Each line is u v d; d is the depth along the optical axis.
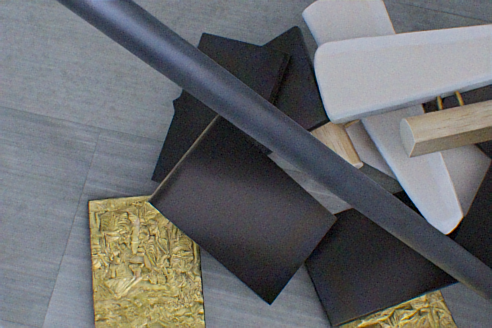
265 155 0.716
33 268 0.747
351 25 0.744
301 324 0.736
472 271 0.565
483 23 0.816
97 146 0.778
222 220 0.708
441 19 0.816
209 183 0.703
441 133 0.677
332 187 0.473
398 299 0.724
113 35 0.370
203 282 0.745
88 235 0.756
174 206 0.695
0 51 0.804
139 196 0.757
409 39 0.711
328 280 0.732
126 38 0.371
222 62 0.753
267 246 0.722
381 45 0.710
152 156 0.776
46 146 0.778
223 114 0.418
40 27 0.811
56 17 0.814
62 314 0.736
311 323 0.736
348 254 0.740
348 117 0.698
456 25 0.815
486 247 0.718
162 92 0.794
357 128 0.762
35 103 0.790
